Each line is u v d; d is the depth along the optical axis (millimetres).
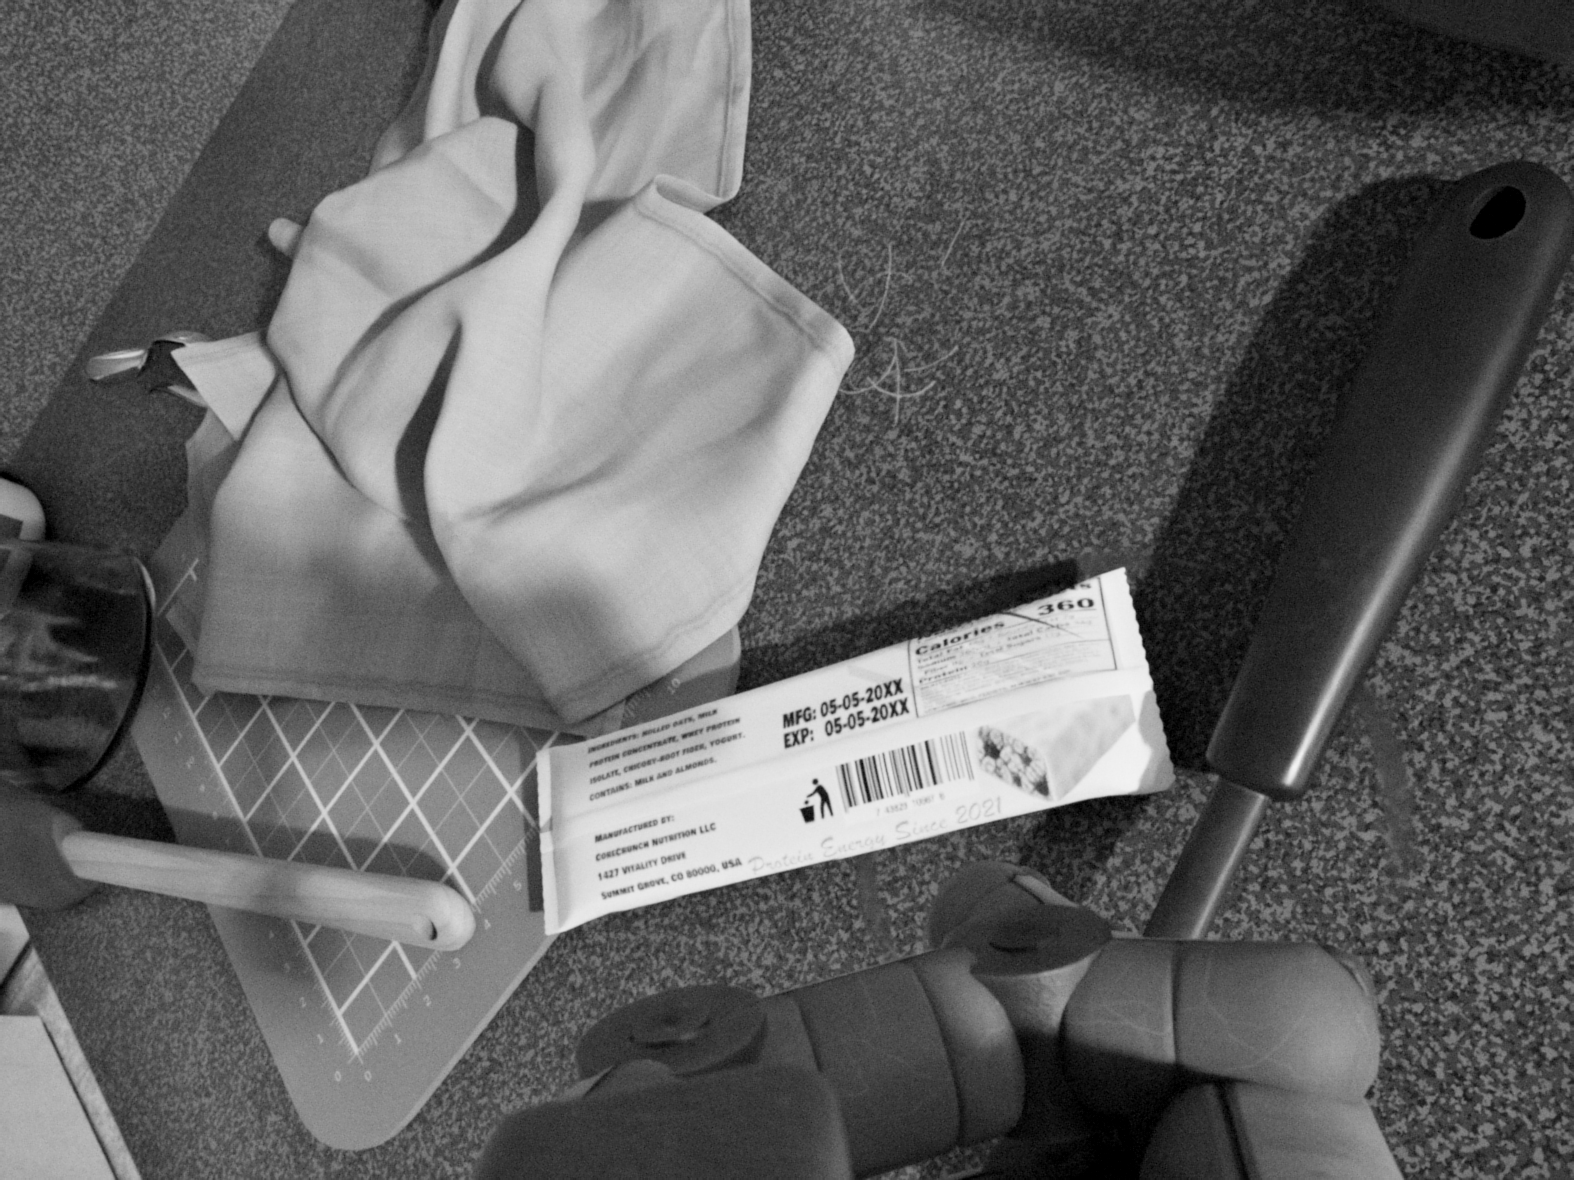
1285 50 279
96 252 536
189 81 530
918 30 340
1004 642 255
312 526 388
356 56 499
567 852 297
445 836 337
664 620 309
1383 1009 212
